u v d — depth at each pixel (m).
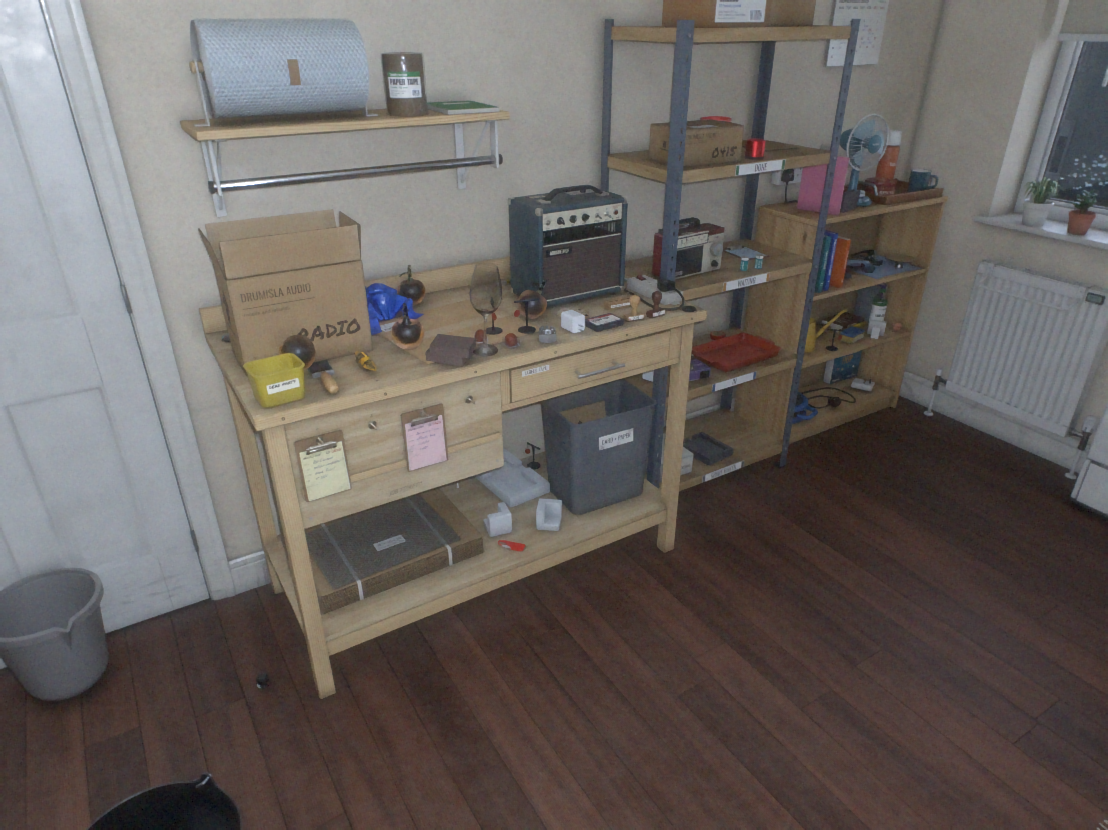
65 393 1.986
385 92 2.105
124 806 1.584
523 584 2.519
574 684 2.144
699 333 3.160
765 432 3.211
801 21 2.434
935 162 3.336
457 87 2.206
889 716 2.050
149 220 1.926
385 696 2.106
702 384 2.724
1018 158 3.145
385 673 2.179
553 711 2.061
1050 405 3.086
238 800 1.830
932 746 1.967
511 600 2.450
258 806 1.816
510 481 2.660
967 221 3.281
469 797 1.836
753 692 2.120
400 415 1.871
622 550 2.679
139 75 1.795
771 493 2.999
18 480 2.009
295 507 1.812
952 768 1.910
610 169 2.600
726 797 1.837
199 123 1.824
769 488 3.031
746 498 2.968
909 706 2.080
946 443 3.353
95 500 2.137
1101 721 2.040
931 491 3.015
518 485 2.637
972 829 1.769
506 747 1.960
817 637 2.308
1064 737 1.994
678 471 2.524
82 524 2.145
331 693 2.107
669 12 2.236
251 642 2.286
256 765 1.914
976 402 3.438
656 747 1.961
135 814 1.602
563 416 2.378
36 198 1.795
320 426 1.768
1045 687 2.141
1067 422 3.049
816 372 3.672
